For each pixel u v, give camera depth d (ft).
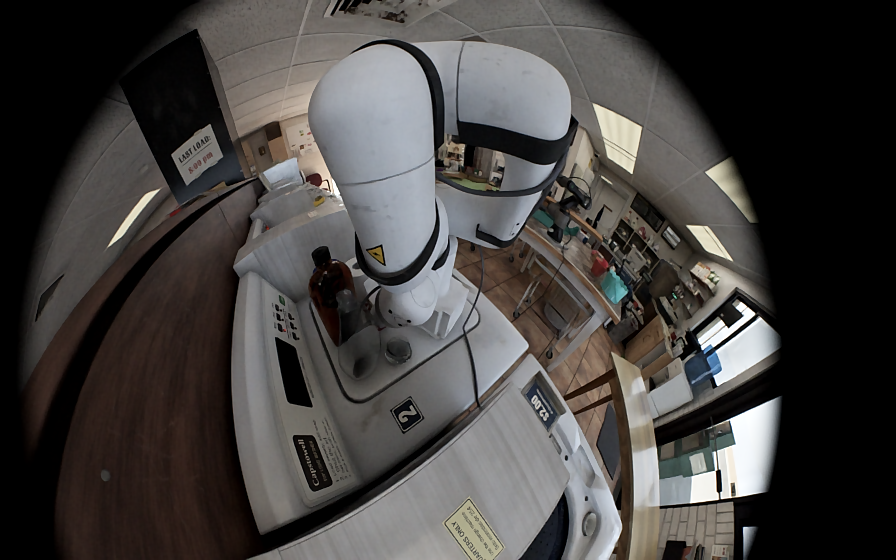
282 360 0.949
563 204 2.001
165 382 0.296
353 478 0.916
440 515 0.375
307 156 7.525
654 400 1.954
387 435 1.106
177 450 0.275
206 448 0.420
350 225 1.394
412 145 0.194
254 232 1.581
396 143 0.183
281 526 0.424
